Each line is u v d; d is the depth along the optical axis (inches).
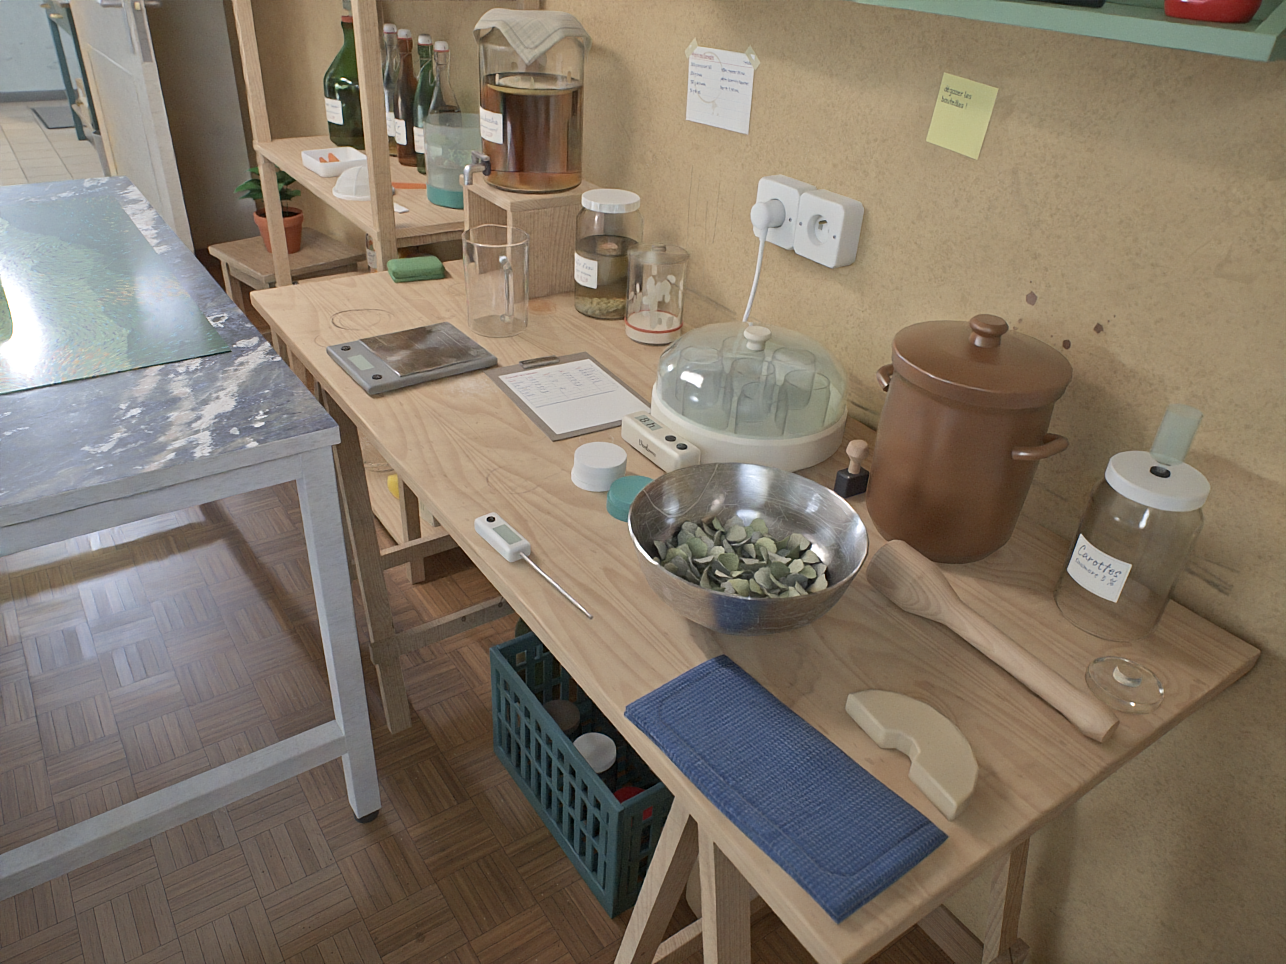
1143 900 44.17
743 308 56.90
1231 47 26.86
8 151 203.28
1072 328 39.50
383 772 65.64
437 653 76.24
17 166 193.48
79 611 78.18
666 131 58.55
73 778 63.76
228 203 147.78
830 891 25.54
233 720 68.95
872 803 28.23
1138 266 36.53
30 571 82.27
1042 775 30.04
